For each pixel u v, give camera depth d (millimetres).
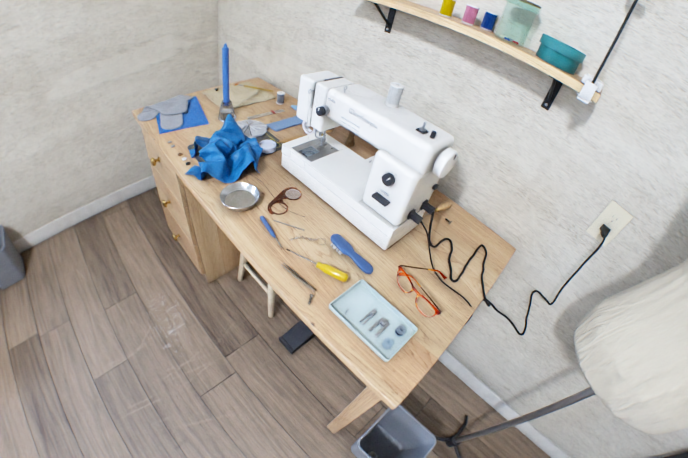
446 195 966
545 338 896
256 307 1390
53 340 1042
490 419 1175
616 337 401
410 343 592
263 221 732
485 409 1206
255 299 1417
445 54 747
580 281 738
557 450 1011
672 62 379
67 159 1257
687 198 454
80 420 873
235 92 1198
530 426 1082
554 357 893
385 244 724
